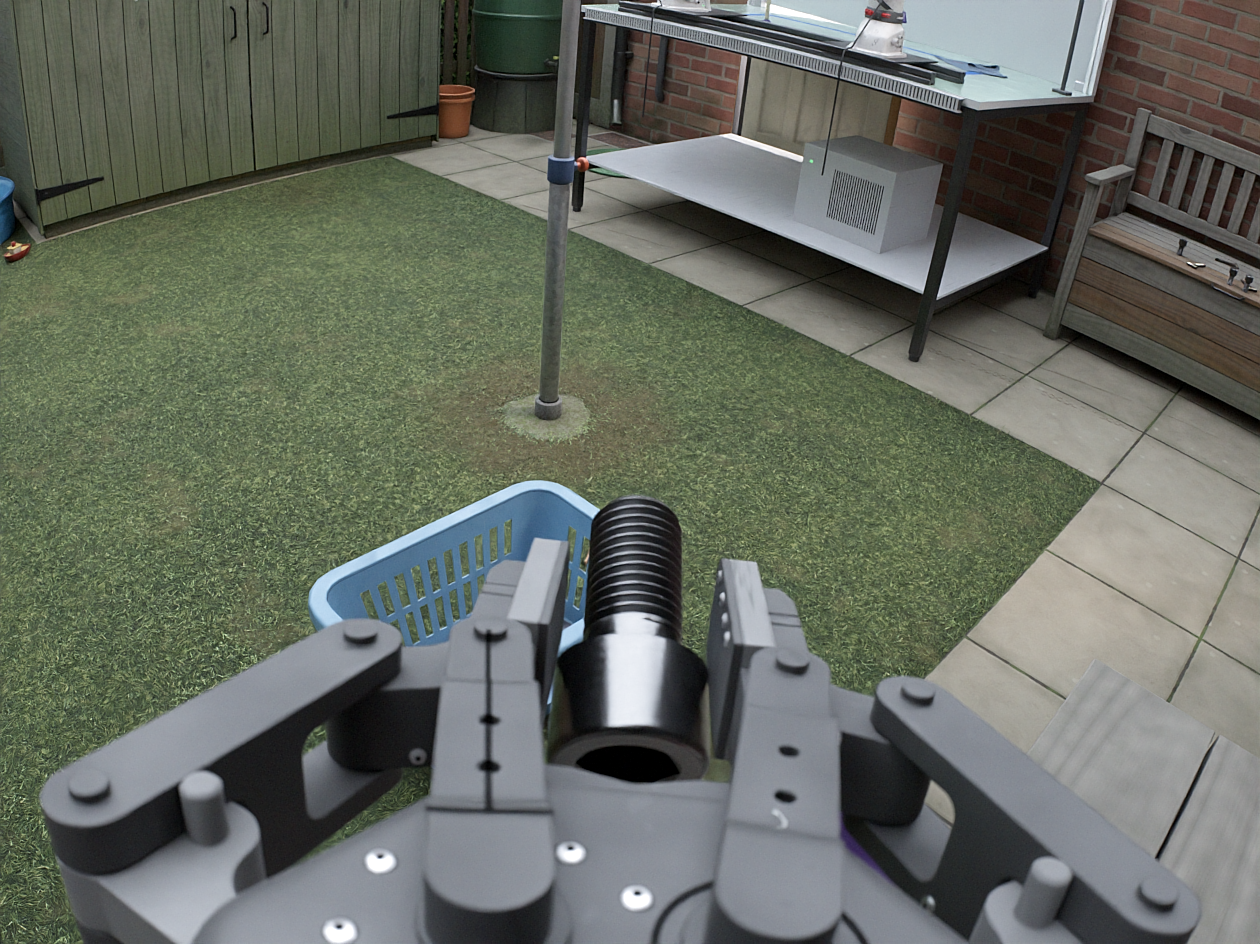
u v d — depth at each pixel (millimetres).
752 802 95
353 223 3555
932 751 117
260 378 2496
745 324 3044
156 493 2026
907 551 2105
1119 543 2202
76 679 1539
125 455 2137
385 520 2031
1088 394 2893
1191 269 2768
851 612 1915
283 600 1788
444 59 5316
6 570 1746
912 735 121
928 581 2020
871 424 2575
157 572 1808
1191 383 2899
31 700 1478
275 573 1850
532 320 2927
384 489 2124
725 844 84
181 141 3551
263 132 3822
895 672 1777
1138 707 581
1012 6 3172
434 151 4491
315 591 1465
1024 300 3536
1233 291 2659
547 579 157
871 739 126
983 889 106
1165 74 2944
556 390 2401
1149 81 3001
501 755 98
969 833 109
